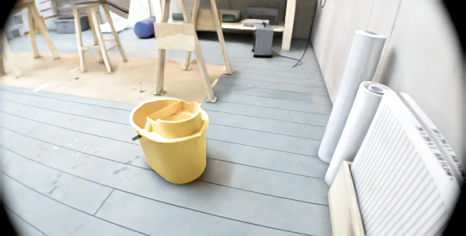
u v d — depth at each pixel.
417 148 0.386
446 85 0.433
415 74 0.572
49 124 1.239
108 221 0.745
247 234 0.722
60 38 3.251
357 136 0.718
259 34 2.148
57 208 0.766
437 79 0.470
